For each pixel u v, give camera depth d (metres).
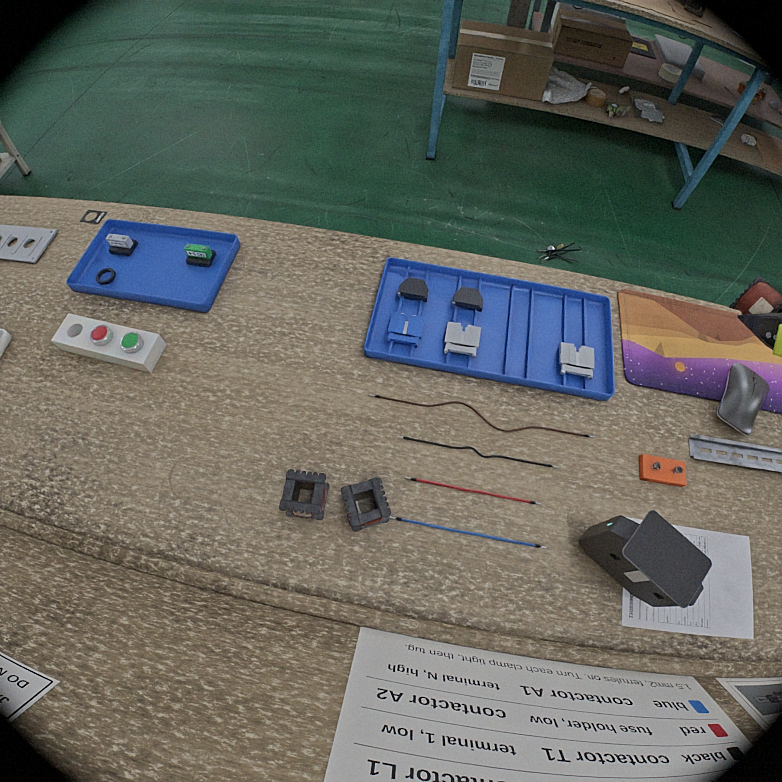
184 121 2.103
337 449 0.538
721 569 0.485
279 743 0.267
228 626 0.386
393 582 0.474
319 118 2.121
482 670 0.389
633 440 0.556
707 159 1.676
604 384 0.587
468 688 0.360
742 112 1.451
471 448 0.542
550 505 0.516
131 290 0.631
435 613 0.462
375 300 0.639
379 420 0.556
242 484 0.515
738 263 1.803
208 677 0.315
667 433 0.561
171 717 0.267
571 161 2.042
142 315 0.615
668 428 0.565
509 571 0.482
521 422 0.562
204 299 0.626
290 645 0.378
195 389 0.567
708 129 1.981
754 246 1.861
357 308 0.631
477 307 0.621
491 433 0.554
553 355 0.604
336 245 0.683
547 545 0.496
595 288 0.664
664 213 1.914
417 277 0.656
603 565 0.478
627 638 0.453
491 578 0.479
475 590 0.473
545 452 0.545
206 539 0.486
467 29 1.873
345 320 0.622
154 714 0.265
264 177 1.911
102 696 0.267
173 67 2.363
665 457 0.547
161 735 0.250
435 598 0.468
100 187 1.877
